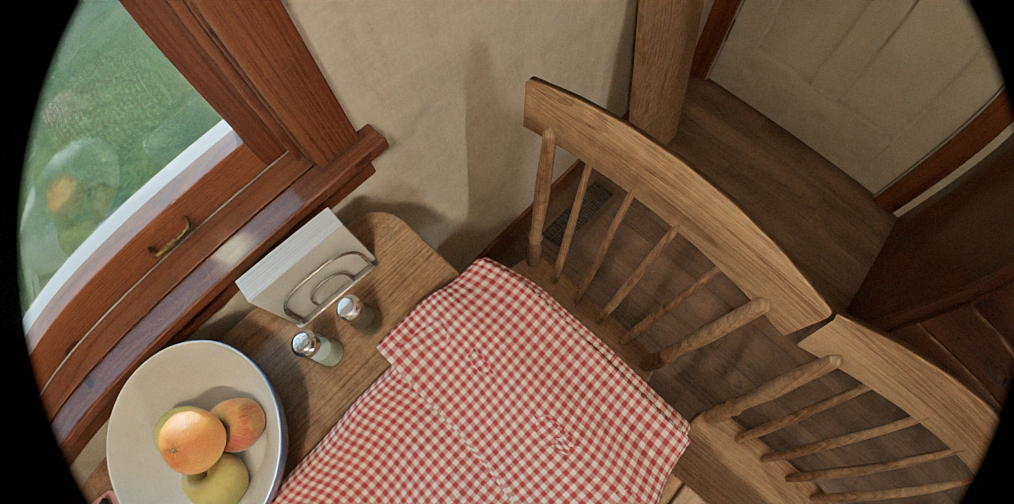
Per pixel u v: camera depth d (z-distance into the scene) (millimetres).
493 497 524
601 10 933
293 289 553
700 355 1334
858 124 1384
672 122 1519
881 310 1149
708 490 799
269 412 557
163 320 524
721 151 1610
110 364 501
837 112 1415
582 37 951
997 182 942
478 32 686
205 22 373
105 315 531
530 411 528
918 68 1118
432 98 709
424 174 838
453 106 766
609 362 575
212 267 550
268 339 621
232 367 559
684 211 563
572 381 554
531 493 517
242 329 627
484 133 907
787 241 1469
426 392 553
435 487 528
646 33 1021
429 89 689
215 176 546
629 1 1002
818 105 1453
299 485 501
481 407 557
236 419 513
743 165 1586
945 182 1262
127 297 536
